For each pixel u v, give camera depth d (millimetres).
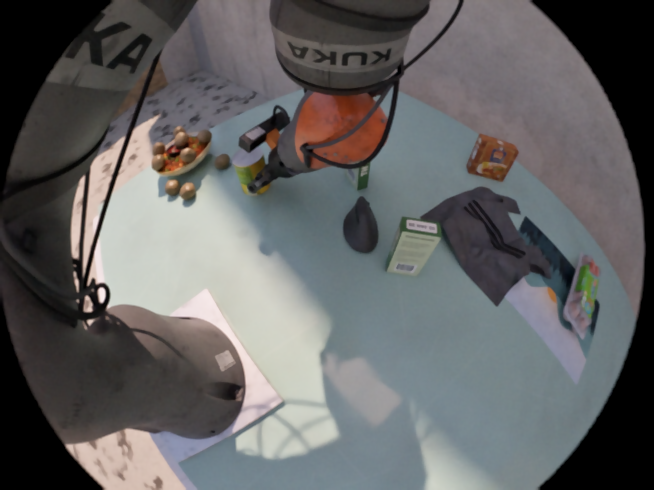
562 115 572
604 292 396
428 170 648
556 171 758
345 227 540
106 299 155
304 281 491
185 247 545
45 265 92
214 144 761
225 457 310
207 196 628
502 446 276
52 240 102
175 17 53
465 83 915
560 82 475
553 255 485
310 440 334
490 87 816
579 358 326
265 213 584
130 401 145
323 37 143
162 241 558
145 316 248
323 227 556
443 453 297
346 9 111
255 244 540
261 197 612
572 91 445
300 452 322
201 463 298
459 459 283
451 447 301
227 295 480
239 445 326
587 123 464
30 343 55
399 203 585
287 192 616
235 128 805
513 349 382
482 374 368
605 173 486
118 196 674
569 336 365
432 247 390
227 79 3190
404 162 665
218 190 637
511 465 241
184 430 264
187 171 650
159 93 3457
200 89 3126
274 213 583
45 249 95
